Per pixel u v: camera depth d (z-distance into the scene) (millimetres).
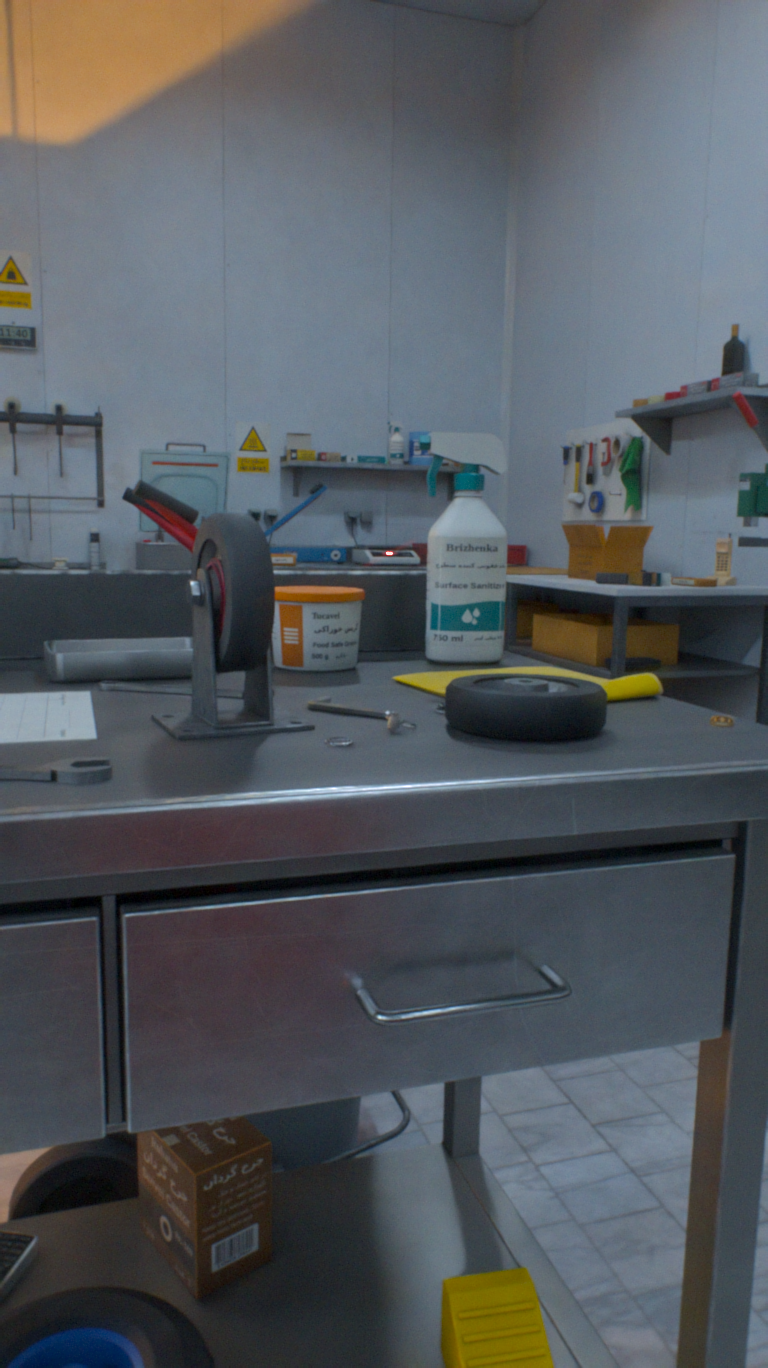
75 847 536
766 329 3982
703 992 719
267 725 742
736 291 4150
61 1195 1363
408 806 592
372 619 1226
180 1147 1098
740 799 665
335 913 621
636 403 4567
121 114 5376
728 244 4189
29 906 921
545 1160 1677
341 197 5796
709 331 4331
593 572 4286
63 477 5579
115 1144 1396
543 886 664
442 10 5771
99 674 955
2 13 5132
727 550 4015
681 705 884
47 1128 587
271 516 5893
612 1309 1357
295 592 1027
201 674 750
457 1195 1253
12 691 899
